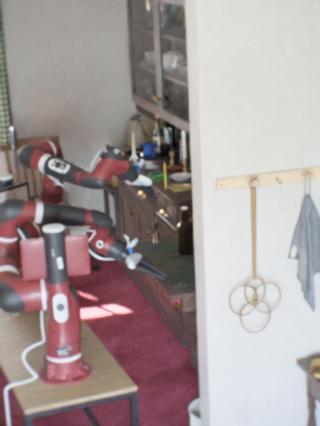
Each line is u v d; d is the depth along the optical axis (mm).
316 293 3506
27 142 6642
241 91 3201
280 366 3550
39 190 6833
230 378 3502
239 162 3272
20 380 3526
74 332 3482
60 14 6529
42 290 3479
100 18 6615
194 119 3250
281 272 3439
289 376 3574
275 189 3340
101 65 6709
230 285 3395
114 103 6813
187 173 5340
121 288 6048
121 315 5599
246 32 3149
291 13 3175
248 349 3490
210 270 3355
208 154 3231
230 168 3268
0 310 4234
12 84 6568
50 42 6562
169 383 4693
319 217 3374
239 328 3454
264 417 3593
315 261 3461
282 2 3155
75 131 6788
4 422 4379
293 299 3485
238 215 3327
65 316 3450
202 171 3242
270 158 3301
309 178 3269
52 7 6500
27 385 3482
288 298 3478
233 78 3180
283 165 3323
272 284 3443
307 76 3255
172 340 5207
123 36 6696
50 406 3323
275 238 3394
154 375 4789
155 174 5450
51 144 4173
